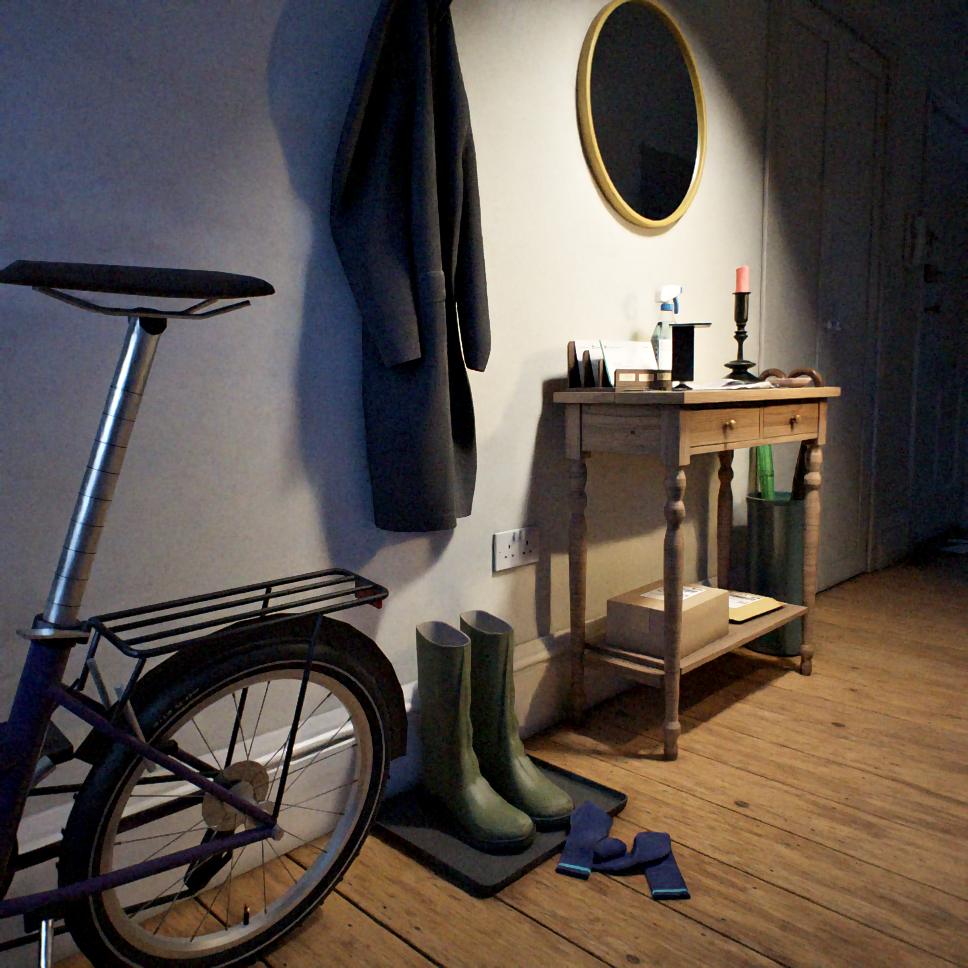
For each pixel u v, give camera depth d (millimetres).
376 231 1411
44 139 1103
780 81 2600
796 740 1866
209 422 1303
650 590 2009
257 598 1086
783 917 1251
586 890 1324
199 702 1016
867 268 3261
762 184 2561
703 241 2335
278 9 1335
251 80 1310
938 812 1549
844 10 2861
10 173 1077
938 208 3840
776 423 1995
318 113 1403
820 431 2178
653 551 2270
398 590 1614
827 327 2959
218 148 1280
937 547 3969
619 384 1778
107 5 1147
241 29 1292
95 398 1176
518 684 1859
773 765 1747
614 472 2108
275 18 1332
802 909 1269
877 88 3183
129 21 1170
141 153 1196
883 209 3296
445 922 1250
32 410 1118
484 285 1550
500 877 1353
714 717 2000
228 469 1333
